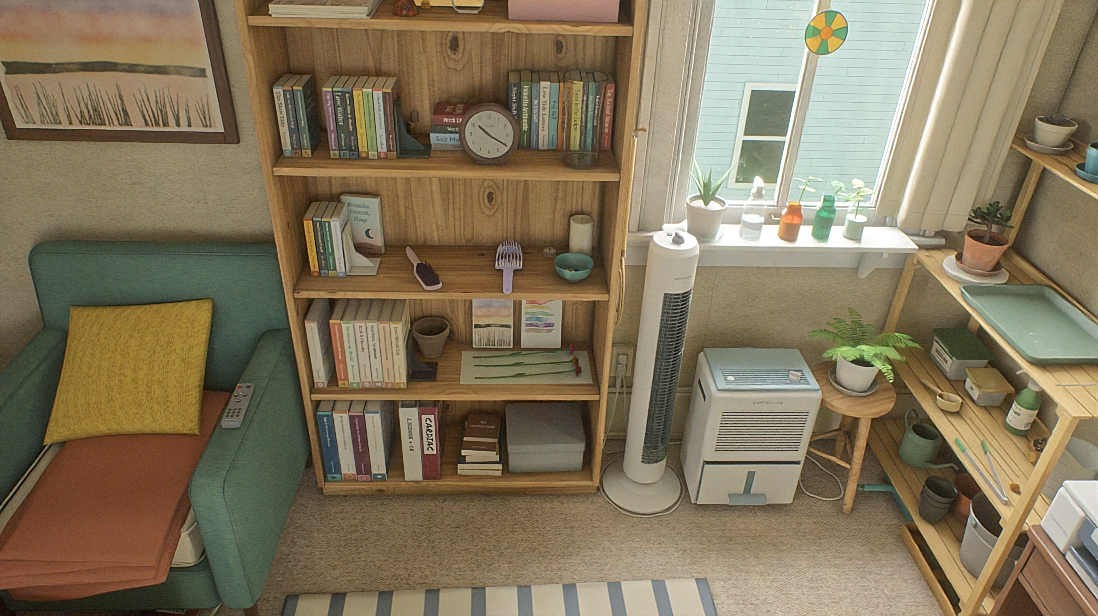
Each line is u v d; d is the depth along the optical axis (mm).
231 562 1782
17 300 2337
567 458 2415
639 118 2081
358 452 2312
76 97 2005
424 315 2389
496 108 1808
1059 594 1538
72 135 2054
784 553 2306
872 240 2238
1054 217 2158
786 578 2227
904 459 2495
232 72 2001
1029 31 1850
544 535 2332
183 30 1927
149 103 2021
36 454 1987
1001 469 2018
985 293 2086
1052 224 2165
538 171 1859
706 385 2260
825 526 2405
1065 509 1529
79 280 2092
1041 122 1980
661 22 1954
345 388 2216
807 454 2689
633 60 1715
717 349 2347
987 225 2111
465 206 2197
